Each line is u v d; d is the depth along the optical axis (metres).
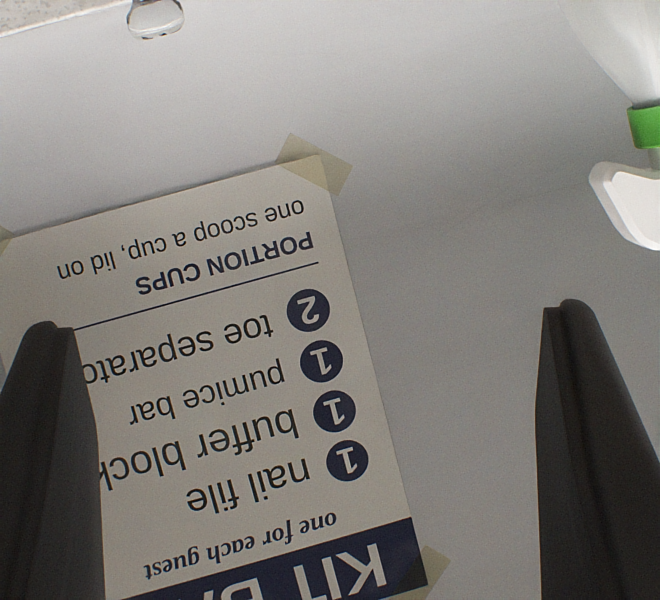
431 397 0.722
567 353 0.092
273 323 0.703
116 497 0.704
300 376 0.709
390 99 0.699
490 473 0.732
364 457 0.719
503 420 0.729
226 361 0.703
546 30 0.705
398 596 0.734
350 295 0.707
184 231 0.691
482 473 0.731
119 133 0.682
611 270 0.727
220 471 0.710
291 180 0.695
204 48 0.683
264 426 0.710
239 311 0.700
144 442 0.702
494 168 0.711
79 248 0.685
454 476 0.729
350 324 0.709
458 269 0.715
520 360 0.726
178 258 0.693
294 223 0.698
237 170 0.693
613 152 0.719
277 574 0.721
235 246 0.696
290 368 0.708
